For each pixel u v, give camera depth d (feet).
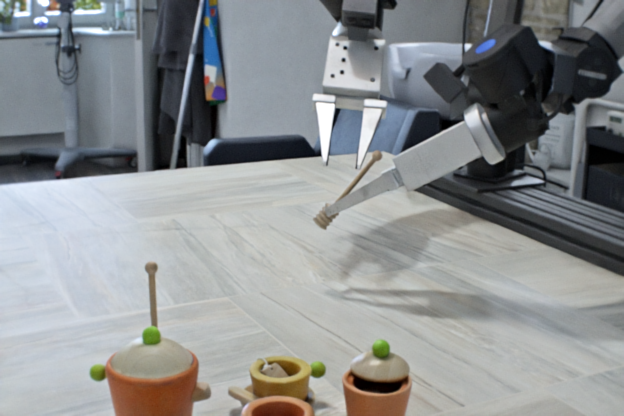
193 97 15.191
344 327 3.234
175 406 2.338
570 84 3.086
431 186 5.059
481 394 2.735
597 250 3.951
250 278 3.718
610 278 3.777
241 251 4.062
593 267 3.915
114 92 19.191
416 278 3.750
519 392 2.749
